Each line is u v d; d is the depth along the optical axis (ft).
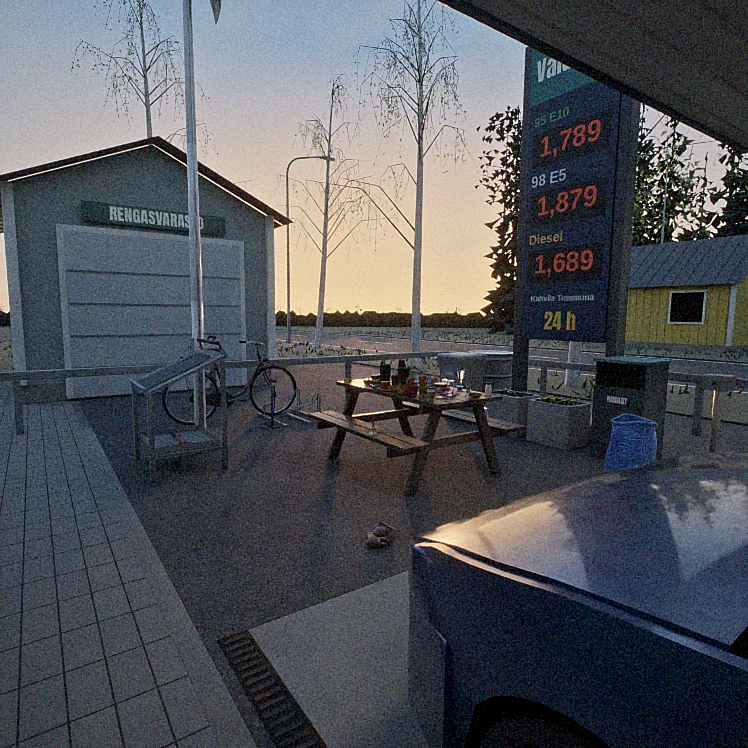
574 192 17.860
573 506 4.436
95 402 24.640
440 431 19.132
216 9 15.023
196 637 6.844
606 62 10.881
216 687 5.933
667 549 3.340
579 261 17.855
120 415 21.582
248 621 7.220
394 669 6.264
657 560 3.215
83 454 15.608
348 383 15.406
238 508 11.402
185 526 10.415
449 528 4.791
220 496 12.139
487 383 13.270
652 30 9.651
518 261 20.157
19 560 8.925
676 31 9.677
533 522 4.207
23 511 11.115
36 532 10.063
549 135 18.567
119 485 12.830
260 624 7.151
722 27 9.531
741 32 9.692
